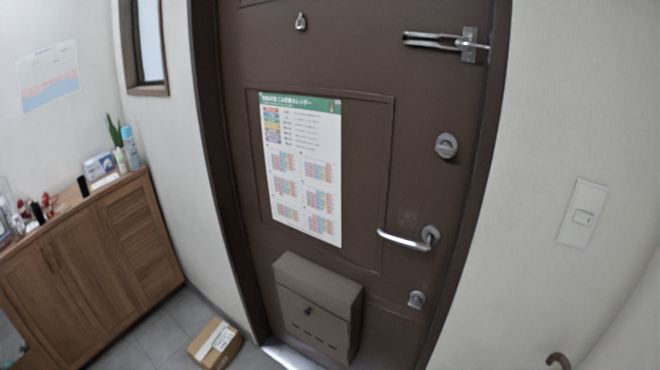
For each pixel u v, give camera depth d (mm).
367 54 576
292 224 927
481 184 450
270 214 976
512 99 371
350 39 581
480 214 470
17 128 673
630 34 218
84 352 908
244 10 697
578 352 429
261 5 662
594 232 353
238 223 1080
